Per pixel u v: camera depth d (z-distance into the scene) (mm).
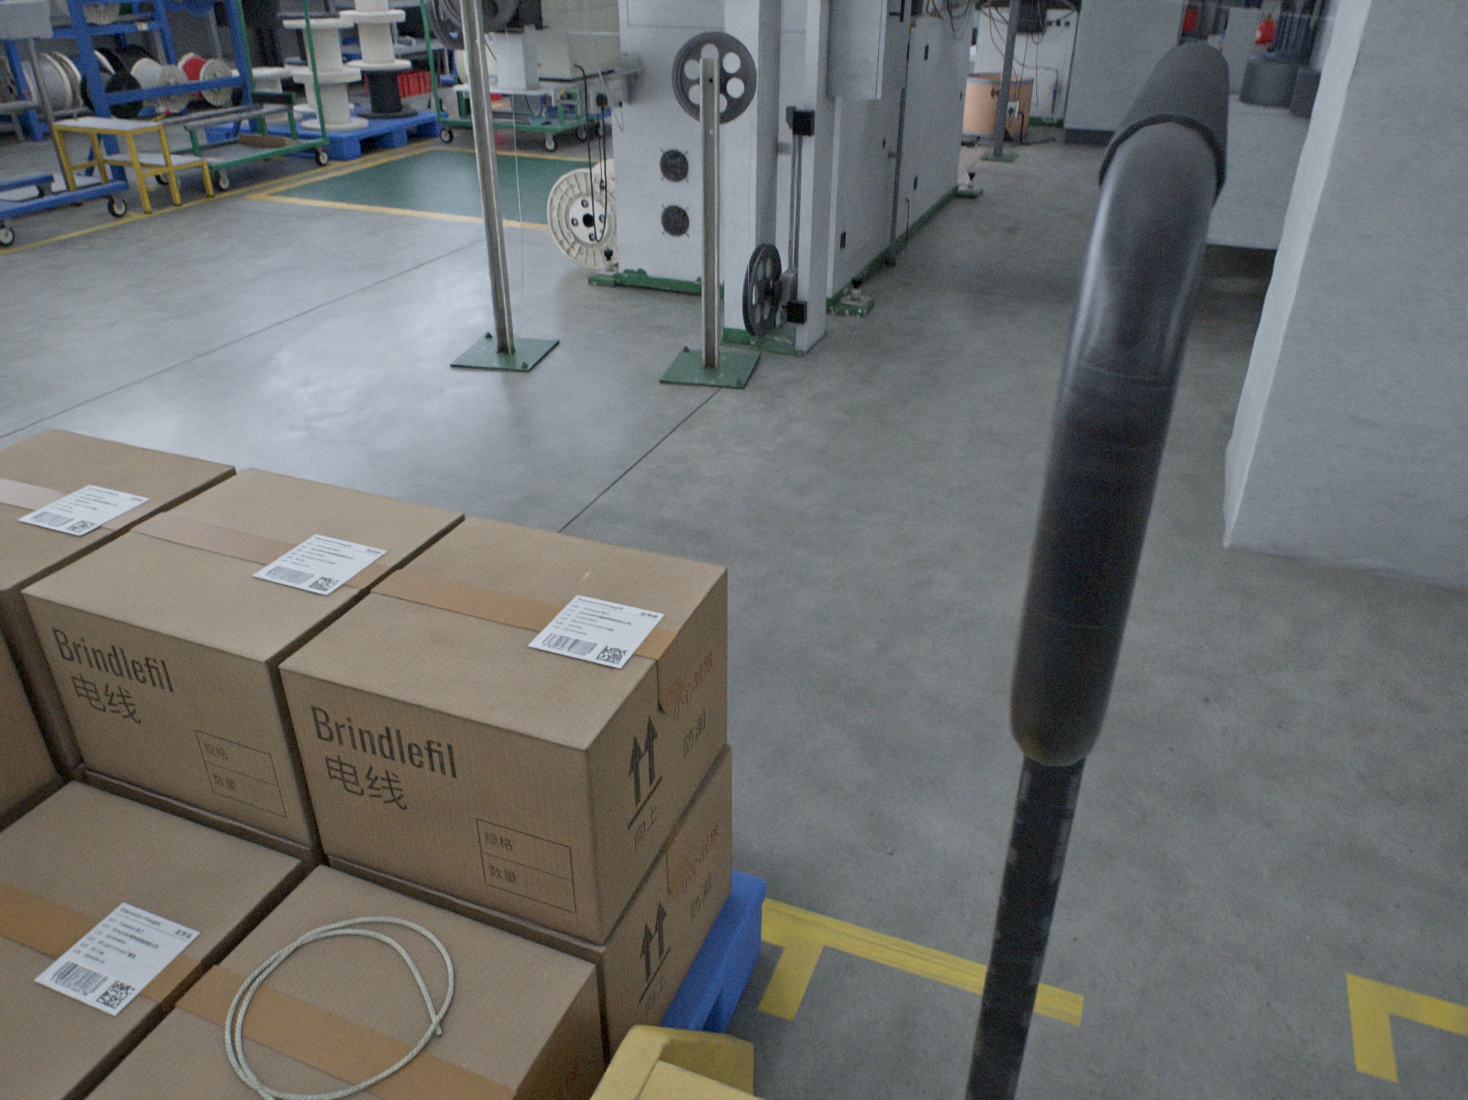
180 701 1128
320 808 1116
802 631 2229
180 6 6334
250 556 1210
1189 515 2679
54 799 1225
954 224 5322
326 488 1361
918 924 1573
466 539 1248
